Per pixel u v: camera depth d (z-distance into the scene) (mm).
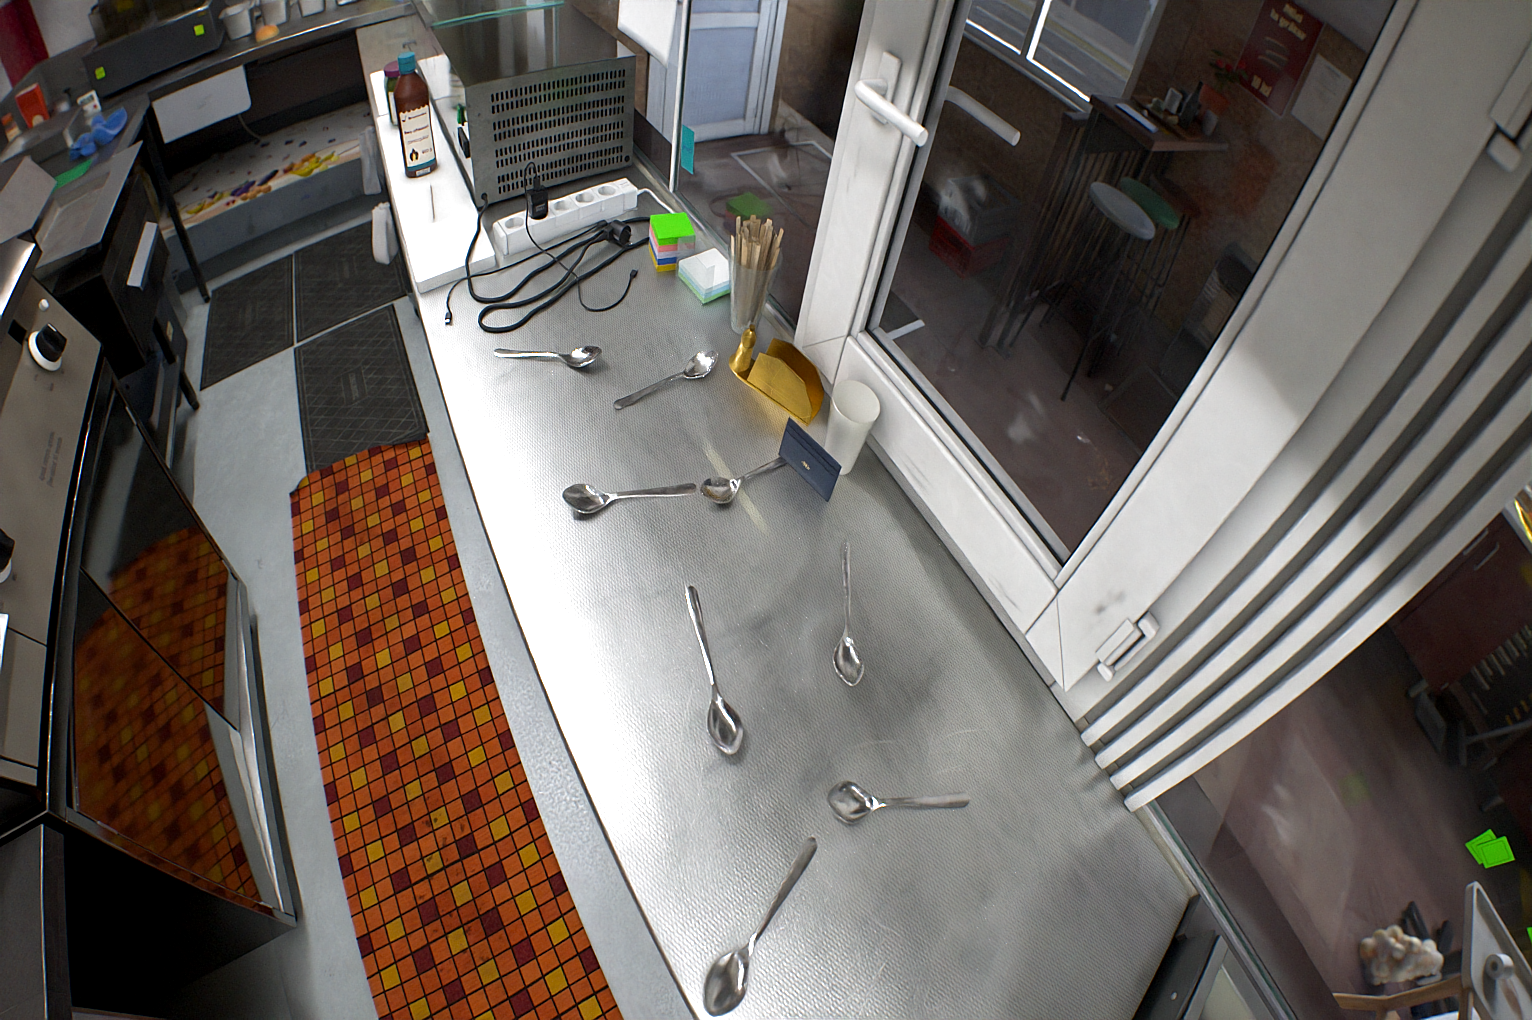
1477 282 237
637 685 667
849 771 651
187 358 1752
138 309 987
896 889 582
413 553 1534
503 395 873
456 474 1713
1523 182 187
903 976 530
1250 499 451
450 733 1294
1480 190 215
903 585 807
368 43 1727
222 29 1644
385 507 1594
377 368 1887
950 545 844
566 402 886
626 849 564
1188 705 569
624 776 606
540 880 1161
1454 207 235
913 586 808
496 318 967
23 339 558
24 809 354
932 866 600
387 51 1680
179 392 1630
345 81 2352
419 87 1047
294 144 2165
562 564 735
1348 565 380
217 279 2025
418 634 1411
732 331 1043
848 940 546
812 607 764
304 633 1329
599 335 982
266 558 1416
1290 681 438
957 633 777
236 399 1697
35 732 390
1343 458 368
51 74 1294
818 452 832
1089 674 679
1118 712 646
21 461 485
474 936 1062
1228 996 475
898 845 609
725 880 564
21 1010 263
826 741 667
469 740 1296
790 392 930
